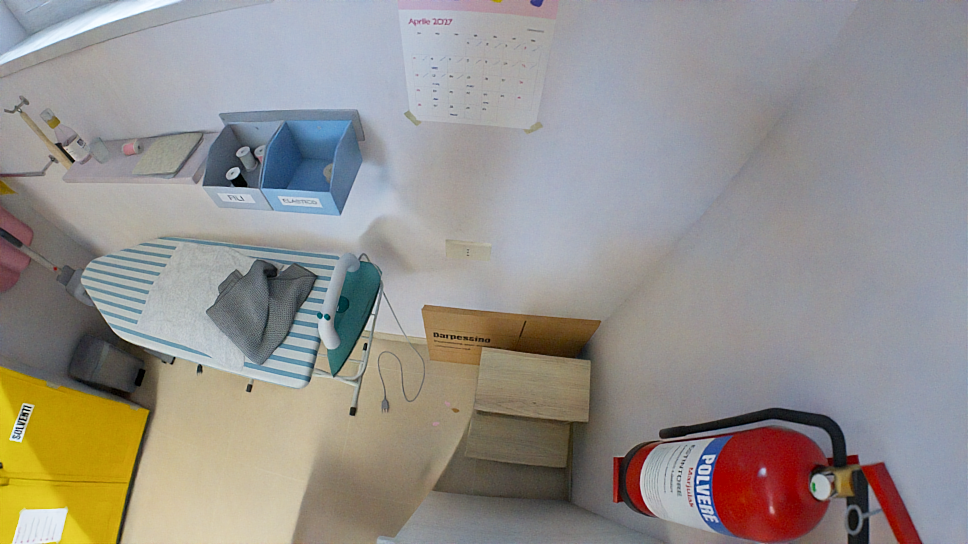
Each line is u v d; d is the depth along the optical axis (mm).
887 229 258
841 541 229
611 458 968
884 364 245
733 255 565
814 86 359
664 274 834
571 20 389
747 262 523
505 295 1118
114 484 1019
